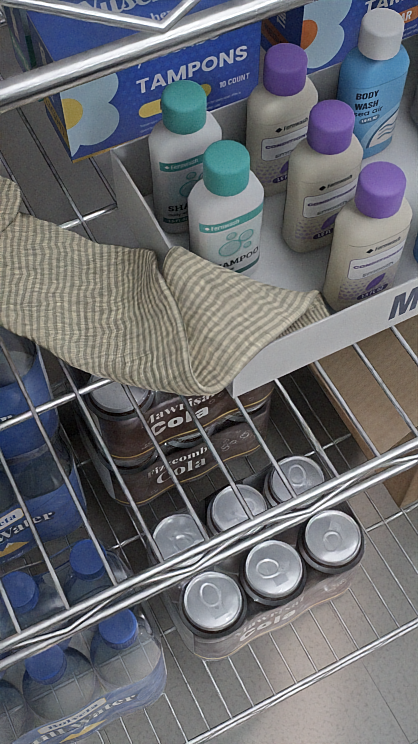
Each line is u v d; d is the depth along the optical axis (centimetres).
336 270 49.9
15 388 73.4
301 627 113.7
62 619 44.6
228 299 48.1
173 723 108.2
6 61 74.7
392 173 45.3
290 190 51.1
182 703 109.3
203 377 47.6
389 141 58.3
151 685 86.3
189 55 55.8
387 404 83.9
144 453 93.4
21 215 56.4
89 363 50.4
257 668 111.3
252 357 46.5
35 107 79.8
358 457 124.9
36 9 17.1
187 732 107.7
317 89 56.9
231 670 111.2
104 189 92.2
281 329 47.9
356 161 49.6
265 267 54.5
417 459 51.3
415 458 51.1
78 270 54.3
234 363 46.5
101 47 18.8
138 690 85.0
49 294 53.4
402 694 109.7
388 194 44.7
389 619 114.1
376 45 50.8
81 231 95.6
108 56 18.7
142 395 86.1
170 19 18.8
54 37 52.9
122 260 54.3
